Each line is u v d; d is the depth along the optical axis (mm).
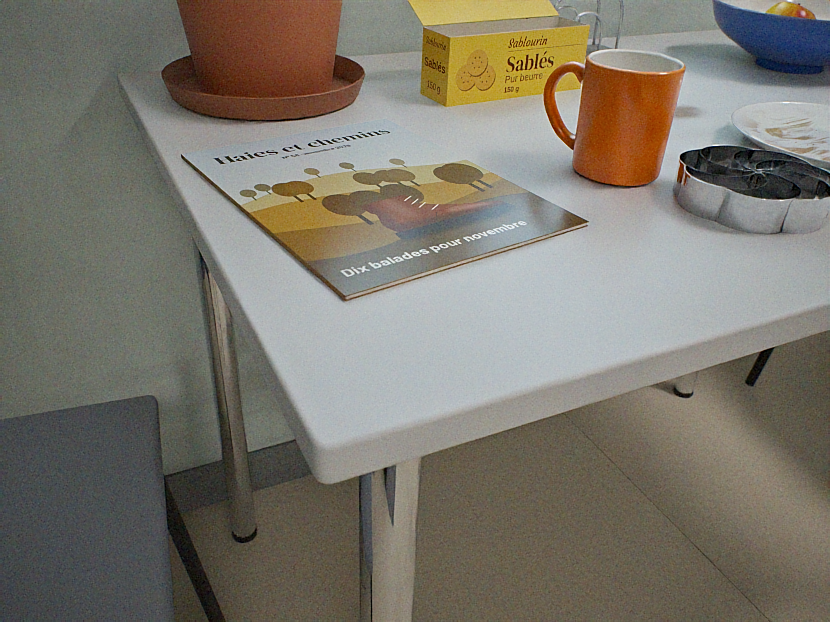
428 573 1179
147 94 797
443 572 1182
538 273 491
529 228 540
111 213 966
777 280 495
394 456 363
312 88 766
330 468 348
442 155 662
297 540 1225
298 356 401
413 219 545
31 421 771
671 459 1426
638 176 618
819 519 1310
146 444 748
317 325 427
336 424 355
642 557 1223
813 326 478
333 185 594
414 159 651
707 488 1364
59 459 725
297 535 1234
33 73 848
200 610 1107
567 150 698
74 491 691
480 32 841
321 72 766
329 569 1179
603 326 438
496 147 697
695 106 840
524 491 1339
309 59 742
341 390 377
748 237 551
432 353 408
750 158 639
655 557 1224
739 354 456
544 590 1161
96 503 680
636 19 1179
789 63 968
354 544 1223
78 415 781
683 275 496
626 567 1205
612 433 1484
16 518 661
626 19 1171
